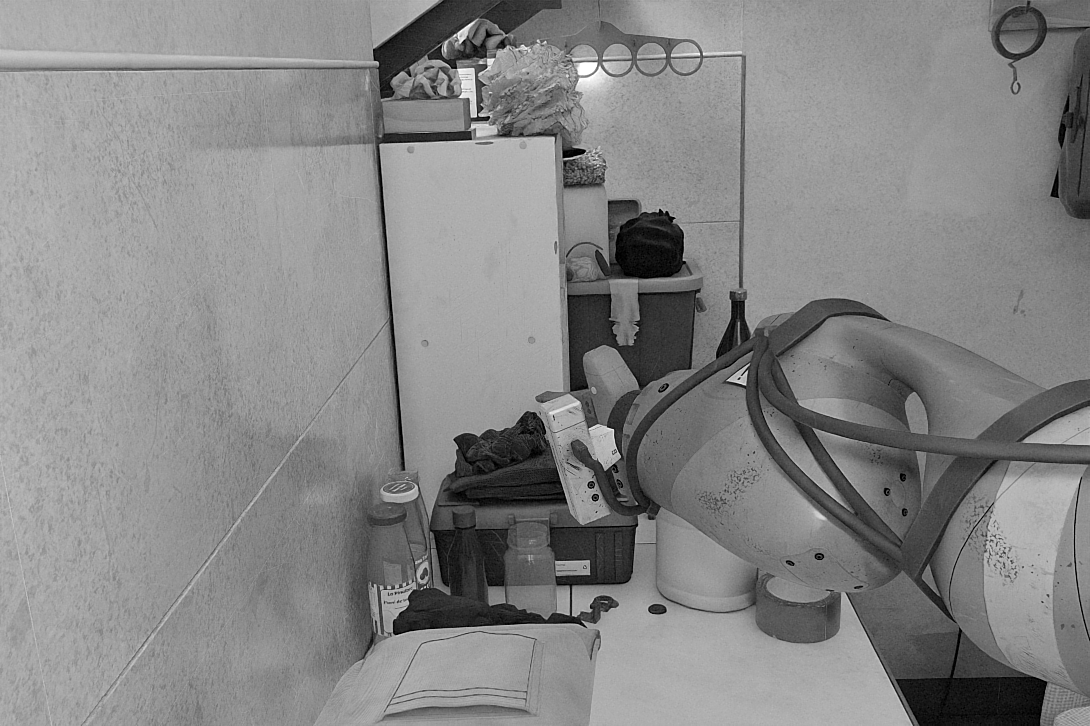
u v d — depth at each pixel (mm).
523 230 1534
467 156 1507
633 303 2183
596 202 2162
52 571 572
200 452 795
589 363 782
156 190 726
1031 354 2465
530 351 1584
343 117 1308
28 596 547
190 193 789
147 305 706
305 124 1126
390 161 1512
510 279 1555
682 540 1408
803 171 2363
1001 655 491
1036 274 2413
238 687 864
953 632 2667
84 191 621
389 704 788
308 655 1078
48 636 566
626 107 2336
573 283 2176
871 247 2406
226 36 898
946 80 2301
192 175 795
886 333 591
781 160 2358
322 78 1206
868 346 603
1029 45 2277
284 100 1048
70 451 595
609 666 1301
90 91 633
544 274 1551
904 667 2700
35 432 558
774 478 588
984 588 473
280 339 1011
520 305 1565
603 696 1240
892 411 618
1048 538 446
